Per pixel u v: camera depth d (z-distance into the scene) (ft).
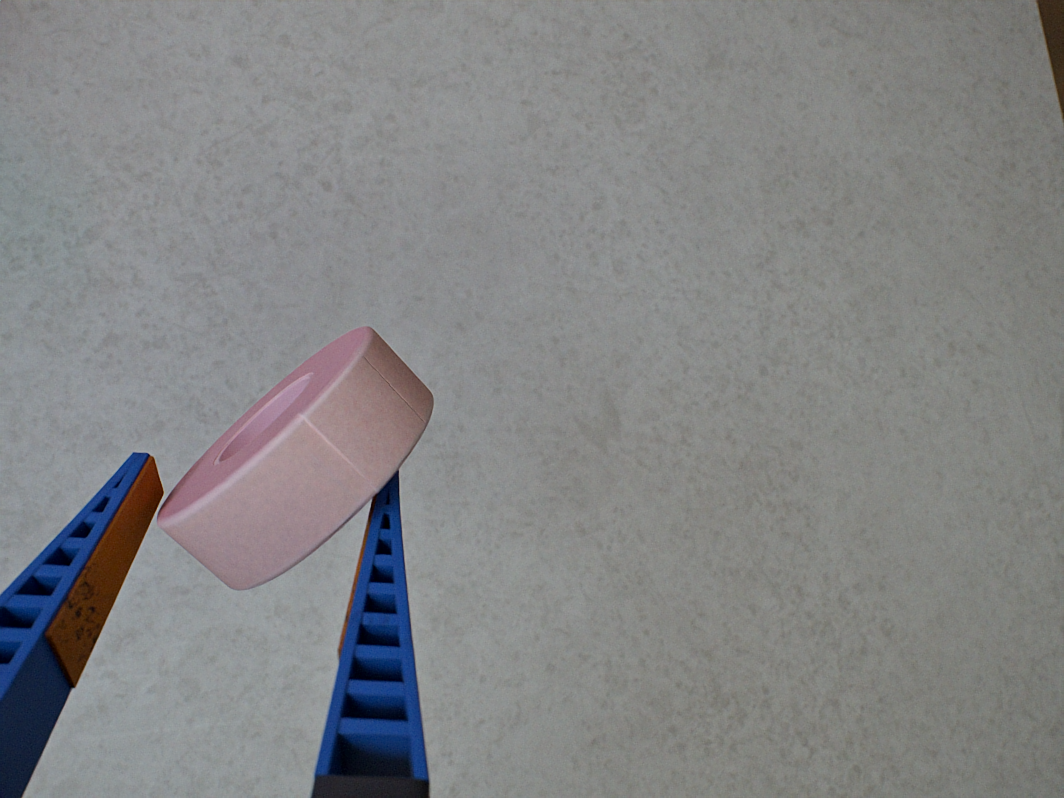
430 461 1.519
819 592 1.641
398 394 0.631
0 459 1.370
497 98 1.669
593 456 1.588
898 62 1.898
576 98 1.707
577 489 1.570
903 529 1.703
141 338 1.447
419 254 1.580
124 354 1.437
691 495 1.617
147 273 1.468
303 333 1.508
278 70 1.581
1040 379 1.836
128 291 1.456
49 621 0.528
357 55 1.620
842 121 1.839
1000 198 1.895
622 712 1.518
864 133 1.846
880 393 1.745
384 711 0.516
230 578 0.620
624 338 1.642
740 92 1.795
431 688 1.454
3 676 0.494
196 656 1.383
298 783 1.384
